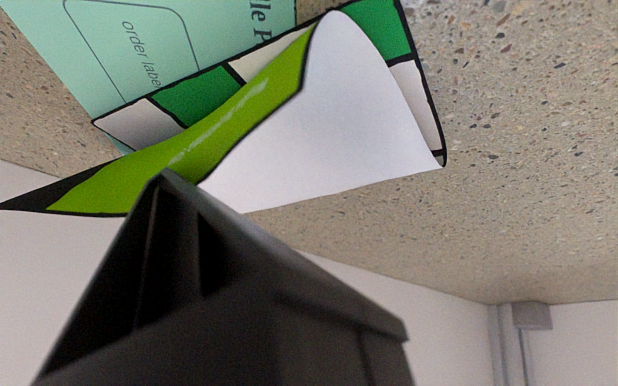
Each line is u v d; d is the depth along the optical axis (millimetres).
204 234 88
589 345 449
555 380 471
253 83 117
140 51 166
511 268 385
